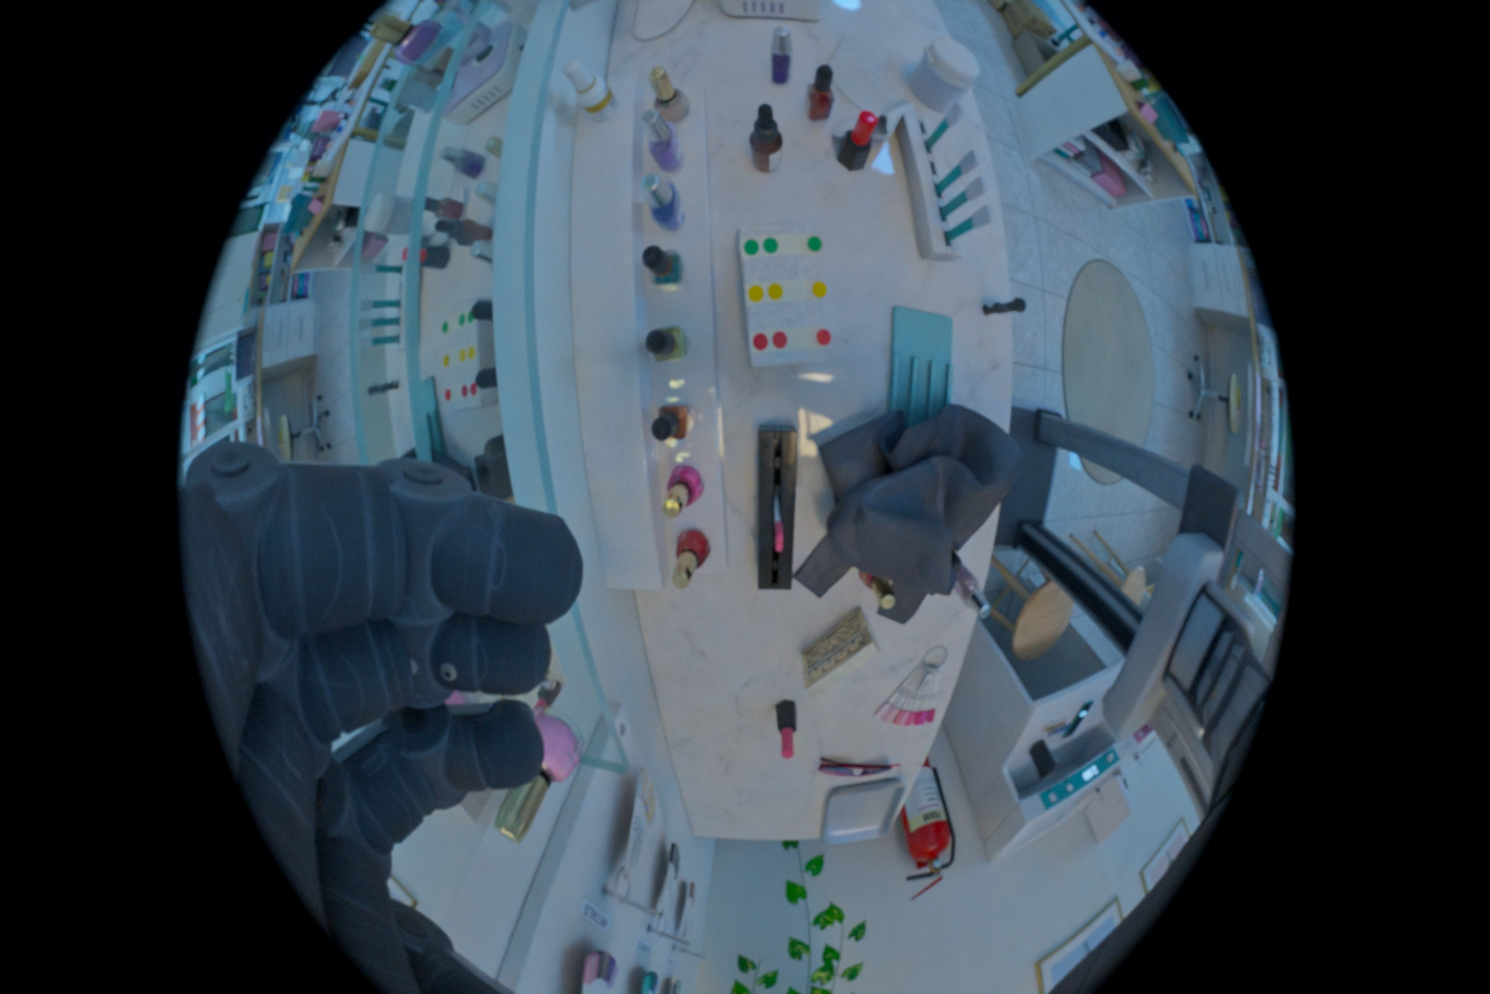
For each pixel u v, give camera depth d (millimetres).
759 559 371
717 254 315
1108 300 852
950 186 236
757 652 449
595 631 332
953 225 250
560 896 155
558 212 235
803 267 277
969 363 320
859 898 660
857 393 345
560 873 167
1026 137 685
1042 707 641
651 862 343
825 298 320
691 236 286
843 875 746
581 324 284
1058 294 925
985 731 875
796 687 464
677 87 230
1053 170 718
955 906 521
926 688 439
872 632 386
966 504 307
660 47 226
